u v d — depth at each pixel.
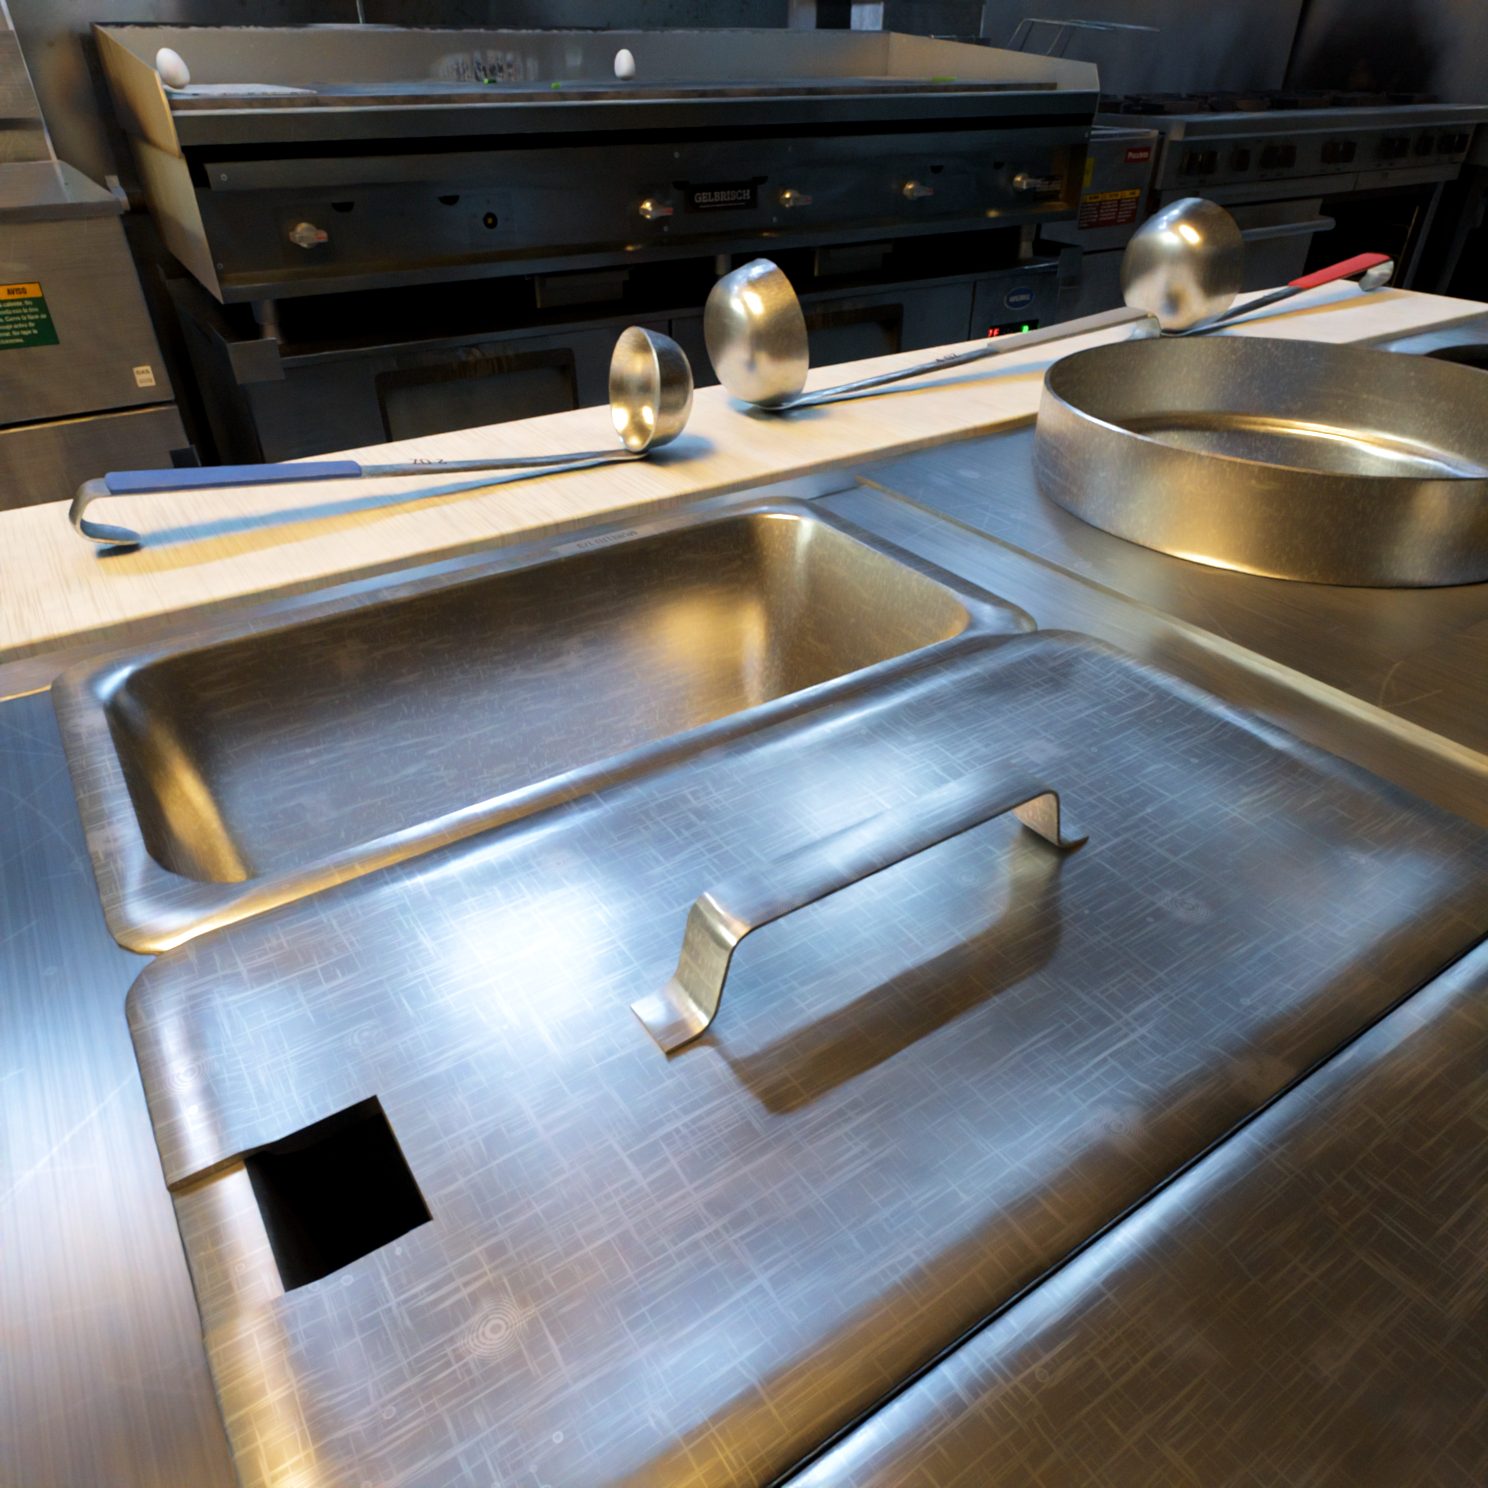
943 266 2.335
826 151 1.970
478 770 0.460
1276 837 0.288
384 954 0.250
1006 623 0.398
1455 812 0.304
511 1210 0.195
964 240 2.649
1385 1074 0.220
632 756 0.322
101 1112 0.218
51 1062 0.229
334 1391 0.168
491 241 1.782
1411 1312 0.180
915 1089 0.218
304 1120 0.212
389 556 0.443
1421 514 0.403
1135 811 0.298
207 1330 0.178
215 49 1.993
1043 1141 0.208
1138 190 2.644
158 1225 0.197
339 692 0.413
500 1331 0.177
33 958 0.255
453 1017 0.234
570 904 0.265
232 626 0.393
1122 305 2.811
